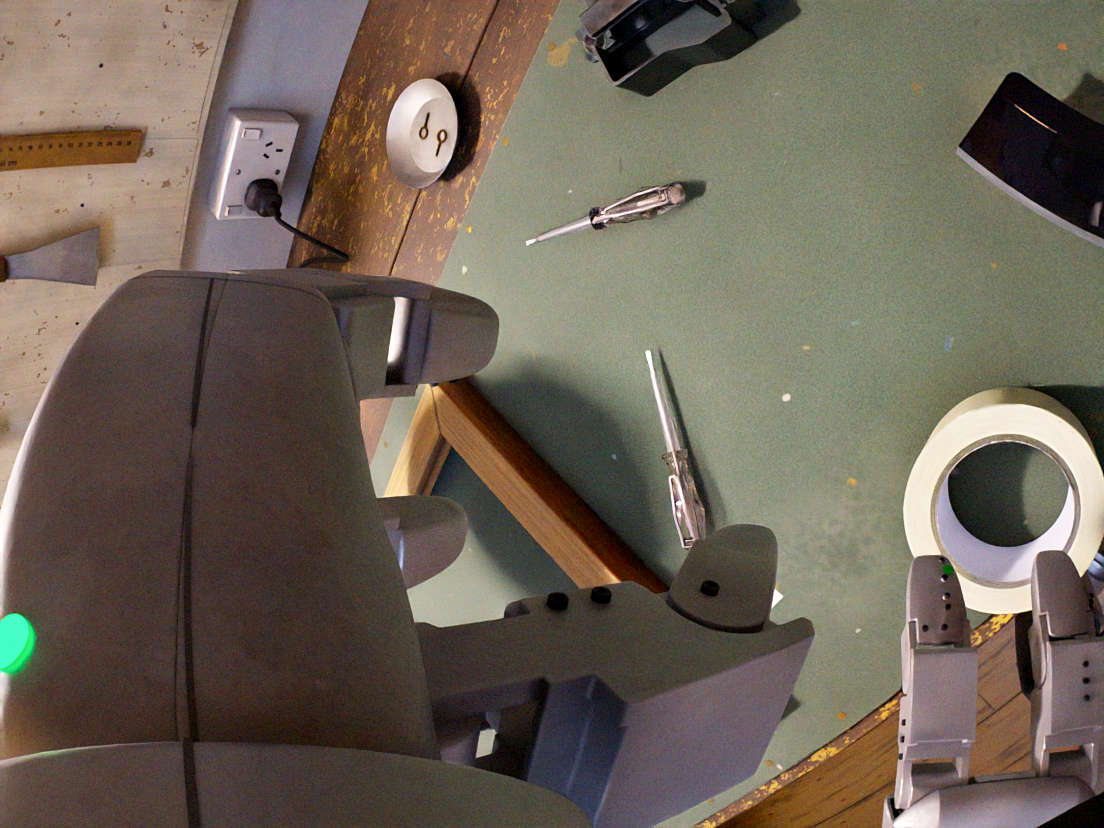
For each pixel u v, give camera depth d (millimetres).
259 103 618
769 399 409
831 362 378
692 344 438
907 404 351
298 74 626
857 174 344
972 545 323
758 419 416
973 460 329
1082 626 188
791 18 345
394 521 159
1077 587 200
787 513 414
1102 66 234
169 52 475
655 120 421
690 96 401
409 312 147
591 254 476
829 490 392
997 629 332
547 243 500
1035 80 263
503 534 593
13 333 525
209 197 642
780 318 394
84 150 467
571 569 499
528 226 509
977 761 1122
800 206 371
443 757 54
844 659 400
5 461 598
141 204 560
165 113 515
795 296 385
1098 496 245
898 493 363
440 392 558
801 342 388
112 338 53
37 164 438
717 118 393
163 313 61
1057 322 285
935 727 187
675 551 476
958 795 170
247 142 598
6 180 429
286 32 579
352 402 66
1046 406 268
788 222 378
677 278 436
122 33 429
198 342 57
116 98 467
